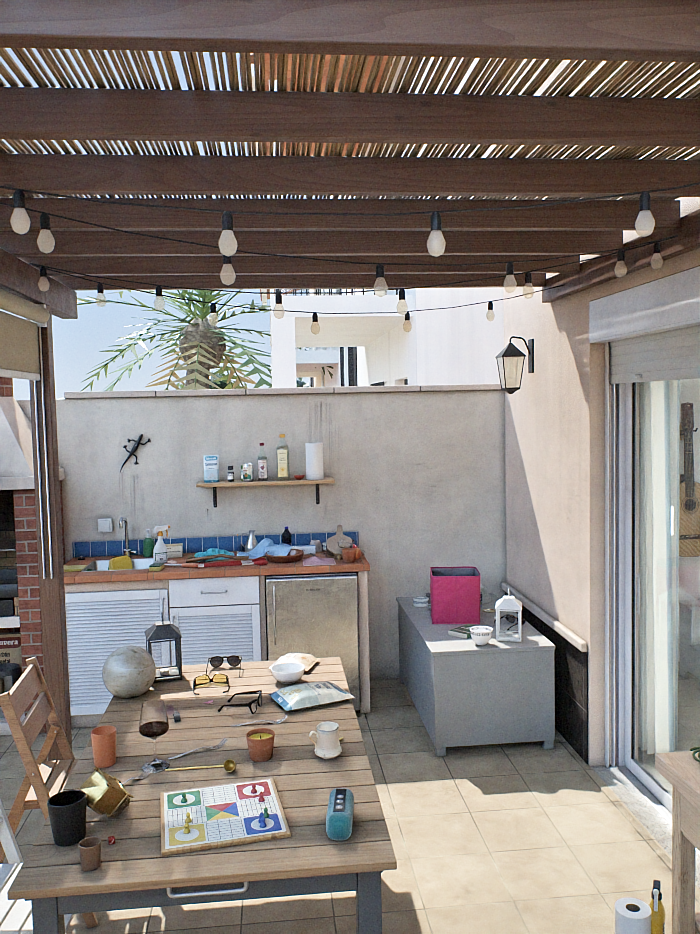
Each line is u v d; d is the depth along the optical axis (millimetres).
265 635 4754
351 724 2790
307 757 2536
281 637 4701
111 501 5180
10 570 5019
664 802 3650
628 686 3989
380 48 1400
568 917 2894
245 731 2750
